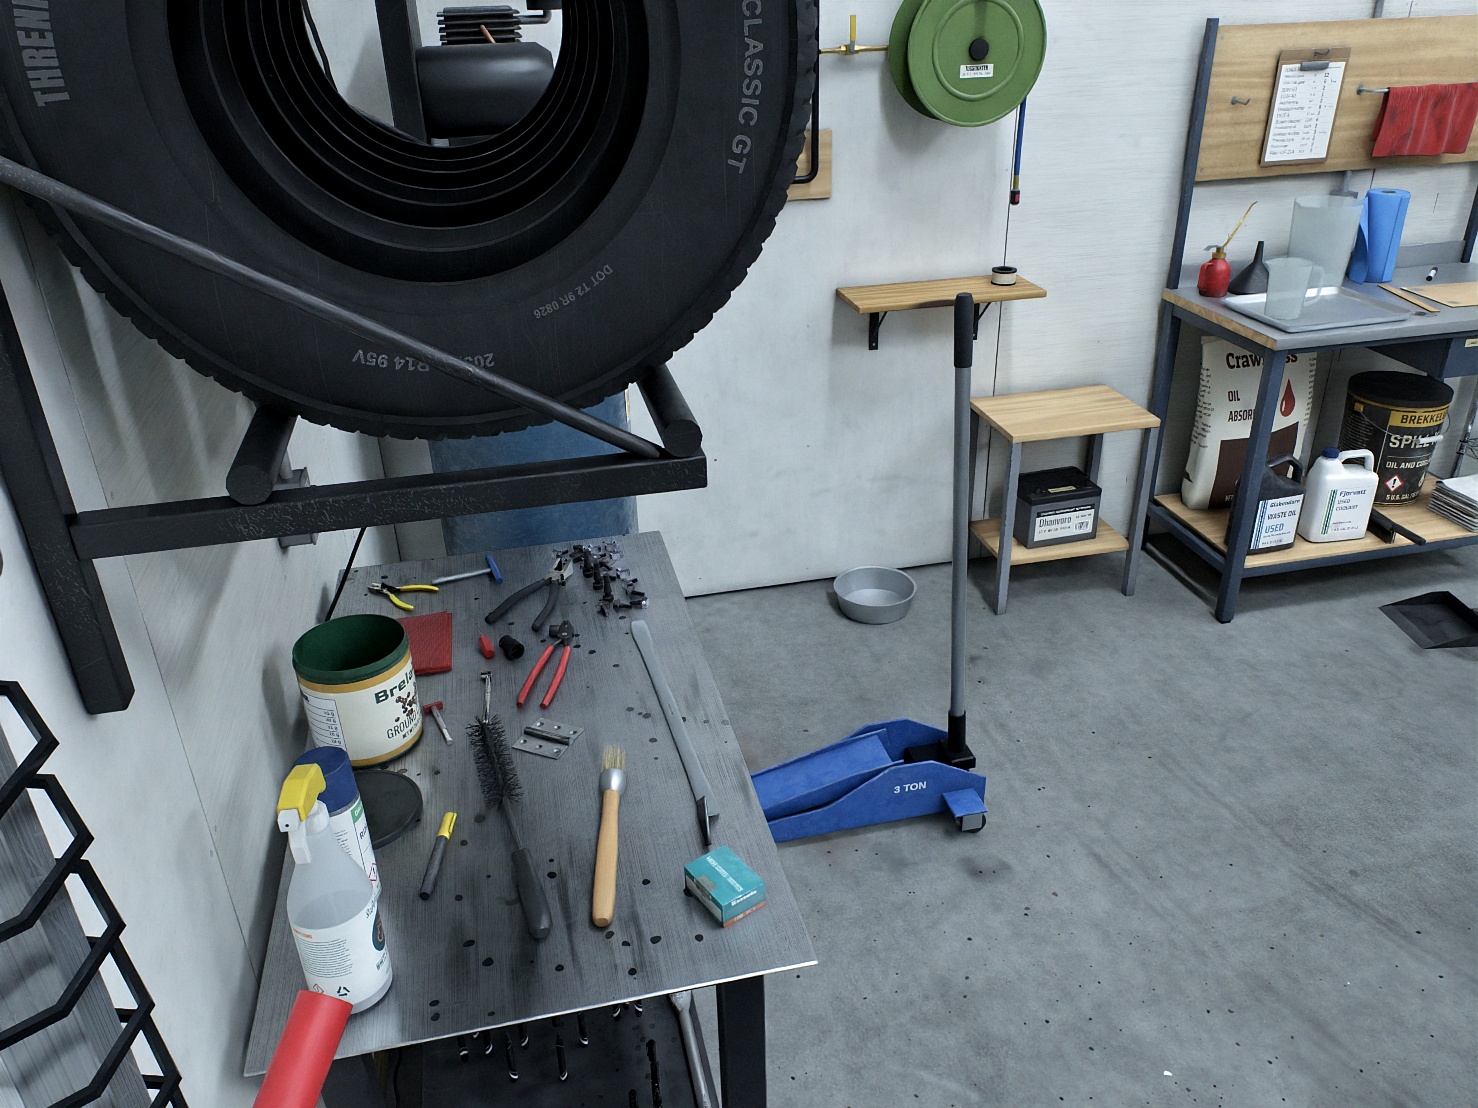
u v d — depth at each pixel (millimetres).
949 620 3513
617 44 1109
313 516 895
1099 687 3172
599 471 931
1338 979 2257
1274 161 3372
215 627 1346
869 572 3676
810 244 3232
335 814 1255
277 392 933
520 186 1275
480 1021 1182
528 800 1493
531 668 1774
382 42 2181
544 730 1623
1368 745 2912
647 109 920
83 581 878
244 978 1284
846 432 3525
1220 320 3250
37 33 788
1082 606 3567
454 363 874
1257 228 3523
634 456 949
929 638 3423
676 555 3587
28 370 824
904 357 3454
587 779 1528
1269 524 3376
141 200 850
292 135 1202
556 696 1704
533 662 1789
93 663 909
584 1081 1868
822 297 3311
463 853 1407
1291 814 2689
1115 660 3291
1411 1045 2118
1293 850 2582
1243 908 2430
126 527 866
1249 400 3553
